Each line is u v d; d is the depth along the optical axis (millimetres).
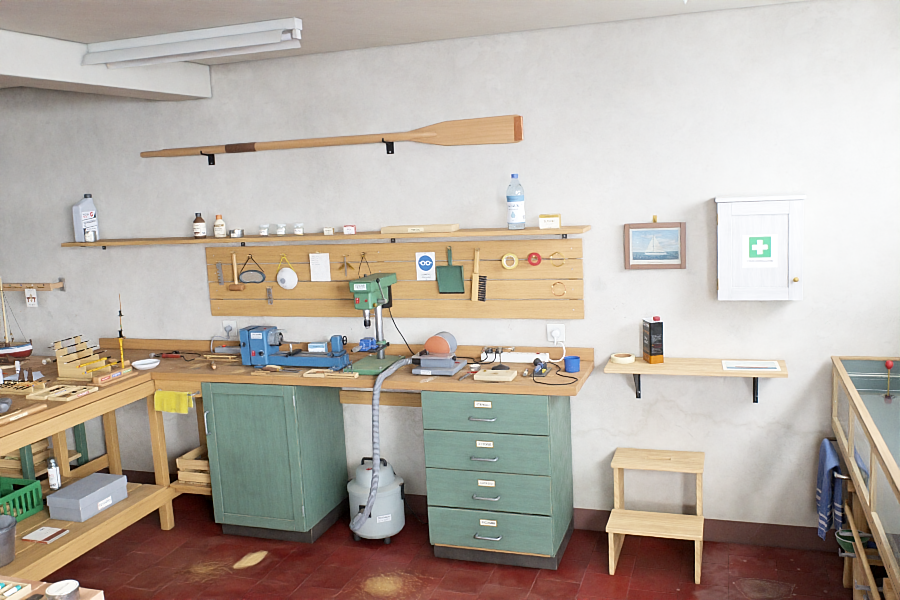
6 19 2914
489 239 3961
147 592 3631
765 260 3438
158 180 4519
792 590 3364
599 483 3974
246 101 4268
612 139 3702
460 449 3635
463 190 3964
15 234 4909
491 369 3806
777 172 3502
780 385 3633
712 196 3602
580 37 3677
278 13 3077
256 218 4357
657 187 3671
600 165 3737
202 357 4368
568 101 3738
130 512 3979
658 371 3558
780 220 3395
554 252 3848
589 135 3732
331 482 4230
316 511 4076
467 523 3681
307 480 3990
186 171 4452
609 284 3808
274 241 4344
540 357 3867
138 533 4260
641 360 3743
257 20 3188
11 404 3621
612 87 3666
